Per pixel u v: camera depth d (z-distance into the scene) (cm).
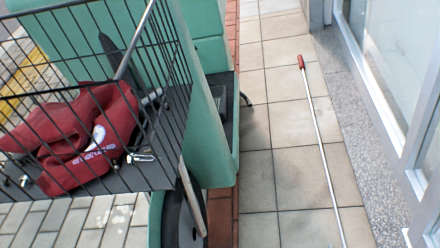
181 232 86.5
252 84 172.1
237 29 218.9
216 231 115.5
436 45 77.5
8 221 139.3
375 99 131.8
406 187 106.8
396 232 102.4
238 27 220.9
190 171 100.6
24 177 49.0
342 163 124.9
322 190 118.4
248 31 213.8
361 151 127.1
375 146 127.4
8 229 136.2
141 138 51.6
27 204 144.1
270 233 110.8
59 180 45.1
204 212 108.9
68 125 47.6
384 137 123.0
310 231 108.3
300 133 140.4
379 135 128.8
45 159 49.5
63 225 131.7
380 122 125.7
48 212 138.1
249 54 193.7
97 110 54.0
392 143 115.1
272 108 155.5
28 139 49.4
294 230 109.7
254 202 120.7
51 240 127.6
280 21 214.5
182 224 87.9
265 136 143.4
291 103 155.2
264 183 125.8
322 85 159.9
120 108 51.2
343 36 169.8
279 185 123.7
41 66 241.6
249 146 141.1
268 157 134.6
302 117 147.0
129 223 125.8
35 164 51.6
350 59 160.7
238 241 111.2
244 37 209.3
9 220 139.6
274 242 108.3
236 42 207.2
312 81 163.7
